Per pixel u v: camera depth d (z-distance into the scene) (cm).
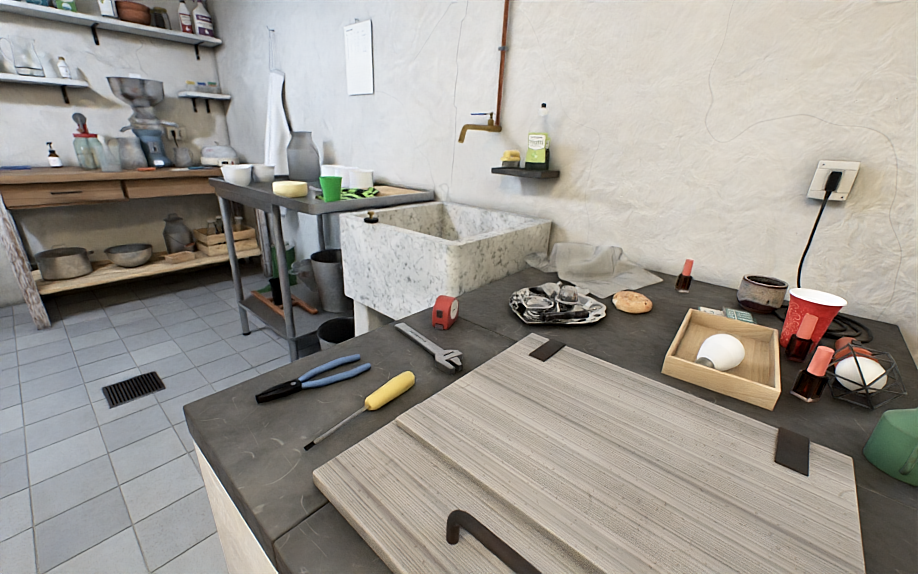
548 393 55.4
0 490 123.9
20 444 141.9
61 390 171.6
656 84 106.4
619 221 122.3
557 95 125.4
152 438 146.8
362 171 183.2
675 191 109.8
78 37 239.3
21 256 207.8
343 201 138.4
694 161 105.0
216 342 214.9
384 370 62.9
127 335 218.8
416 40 159.1
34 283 214.4
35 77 216.6
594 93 117.6
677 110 104.6
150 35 259.3
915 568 35.6
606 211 124.2
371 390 57.9
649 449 45.8
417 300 114.5
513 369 60.9
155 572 102.5
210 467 49.8
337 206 137.2
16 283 248.6
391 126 181.9
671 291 101.8
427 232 163.5
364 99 190.1
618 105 114.0
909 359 72.1
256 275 317.6
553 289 89.4
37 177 202.2
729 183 101.1
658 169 111.3
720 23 94.3
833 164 84.6
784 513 38.3
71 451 139.6
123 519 116.1
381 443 45.3
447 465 42.5
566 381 58.3
